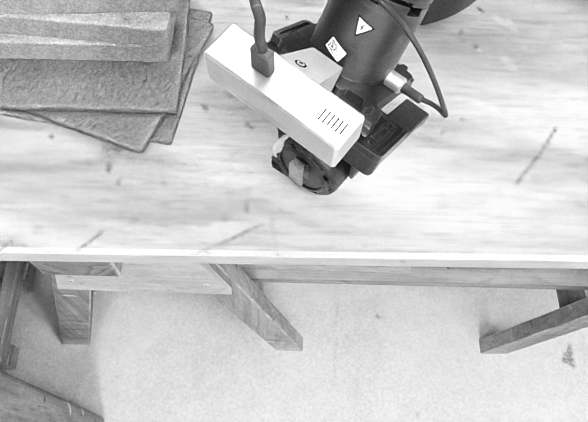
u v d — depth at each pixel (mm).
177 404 1097
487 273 942
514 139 536
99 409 1089
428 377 1135
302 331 1163
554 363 1155
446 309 1192
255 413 1096
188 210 494
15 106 507
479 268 941
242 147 522
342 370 1134
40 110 513
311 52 343
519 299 1207
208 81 550
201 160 515
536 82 564
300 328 1165
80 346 1135
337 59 362
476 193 511
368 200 505
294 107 307
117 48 513
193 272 717
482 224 499
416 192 509
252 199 501
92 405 1091
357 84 368
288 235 488
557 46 583
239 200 500
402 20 330
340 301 1191
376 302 1193
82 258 484
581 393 1132
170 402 1098
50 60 527
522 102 553
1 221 484
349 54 358
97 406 1091
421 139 532
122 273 726
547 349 1166
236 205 498
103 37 504
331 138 302
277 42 412
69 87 515
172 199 498
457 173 519
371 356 1147
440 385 1129
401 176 516
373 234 492
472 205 506
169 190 502
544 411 1116
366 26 345
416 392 1122
